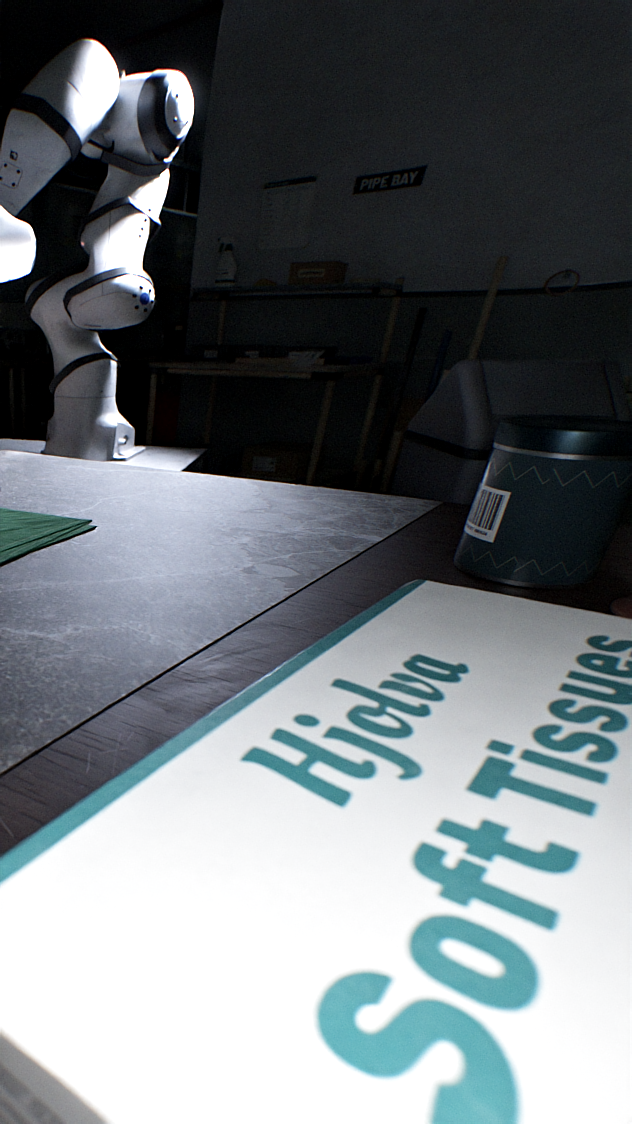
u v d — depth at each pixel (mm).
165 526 555
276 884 113
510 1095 84
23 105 983
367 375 2784
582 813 130
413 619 219
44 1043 88
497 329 2623
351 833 124
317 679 180
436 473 1693
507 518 412
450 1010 92
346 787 137
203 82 5040
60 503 632
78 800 228
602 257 2387
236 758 147
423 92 2504
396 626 214
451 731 157
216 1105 81
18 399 5320
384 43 2532
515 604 231
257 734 155
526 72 2374
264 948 101
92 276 1154
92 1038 88
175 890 112
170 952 100
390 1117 80
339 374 2545
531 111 2382
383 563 467
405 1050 87
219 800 133
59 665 318
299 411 3191
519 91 2388
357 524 559
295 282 2751
